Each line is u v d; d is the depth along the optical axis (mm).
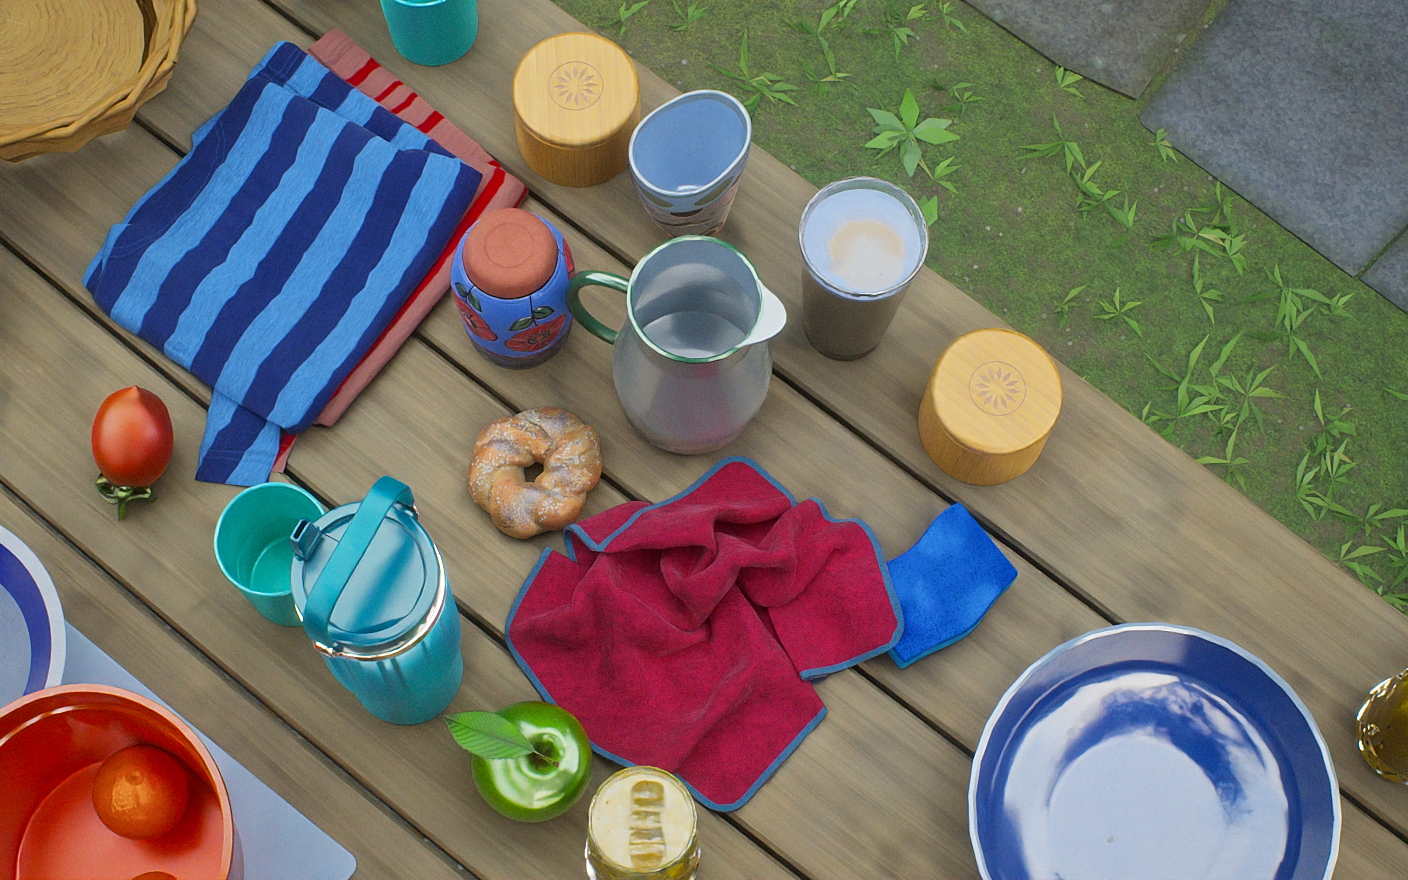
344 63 1615
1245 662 1418
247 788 1444
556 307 1463
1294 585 1503
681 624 1470
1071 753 1457
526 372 1545
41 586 1414
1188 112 2449
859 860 1438
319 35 1632
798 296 1566
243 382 1517
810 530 1500
